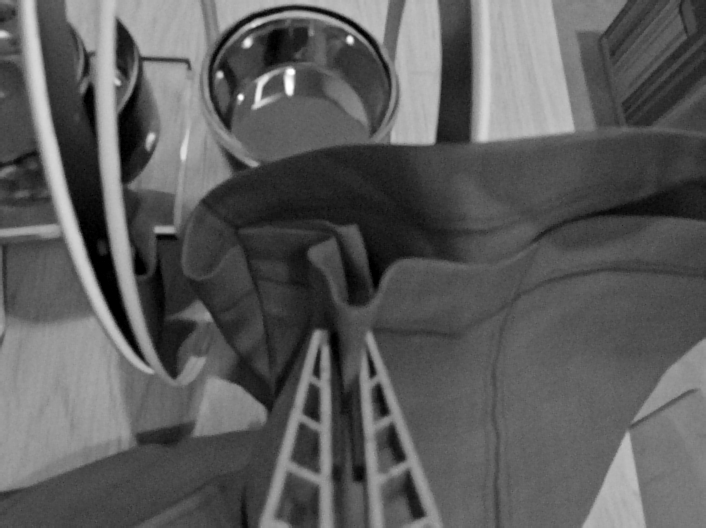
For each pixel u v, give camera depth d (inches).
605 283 6.44
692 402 16.51
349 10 10.57
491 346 5.66
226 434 7.64
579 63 47.95
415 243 4.78
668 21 39.87
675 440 16.10
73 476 6.66
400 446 3.51
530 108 10.37
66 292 8.39
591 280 6.38
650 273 6.37
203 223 6.13
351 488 5.51
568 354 6.91
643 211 6.68
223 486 5.98
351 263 5.64
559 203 4.62
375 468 3.29
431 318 4.55
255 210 6.26
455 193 4.21
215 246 6.50
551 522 7.04
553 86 10.58
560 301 6.35
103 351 8.19
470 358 5.36
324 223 5.65
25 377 7.96
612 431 7.59
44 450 7.71
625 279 6.43
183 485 6.57
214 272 6.06
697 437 16.20
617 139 4.35
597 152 4.36
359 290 5.75
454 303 4.52
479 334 5.21
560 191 4.48
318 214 5.94
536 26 10.97
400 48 10.44
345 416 5.09
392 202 4.87
